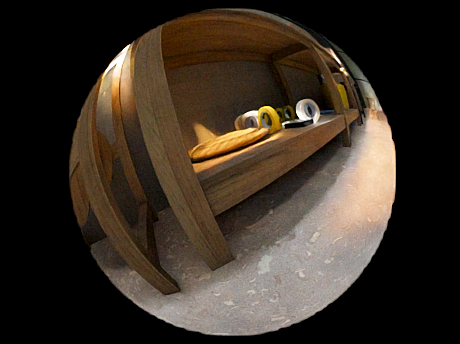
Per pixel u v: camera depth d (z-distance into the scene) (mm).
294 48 699
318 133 504
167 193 257
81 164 131
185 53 623
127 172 587
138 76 190
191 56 652
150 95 216
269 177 388
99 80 102
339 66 955
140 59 176
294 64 1107
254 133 463
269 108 547
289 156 420
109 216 178
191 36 435
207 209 300
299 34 445
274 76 1038
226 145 431
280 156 401
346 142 775
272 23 357
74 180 162
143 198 640
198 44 560
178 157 261
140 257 210
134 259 202
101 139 423
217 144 458
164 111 236
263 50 832
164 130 242
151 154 236
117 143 540
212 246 314
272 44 709
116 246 181
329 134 564
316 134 496
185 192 274
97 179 162
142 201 638
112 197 204
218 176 309
